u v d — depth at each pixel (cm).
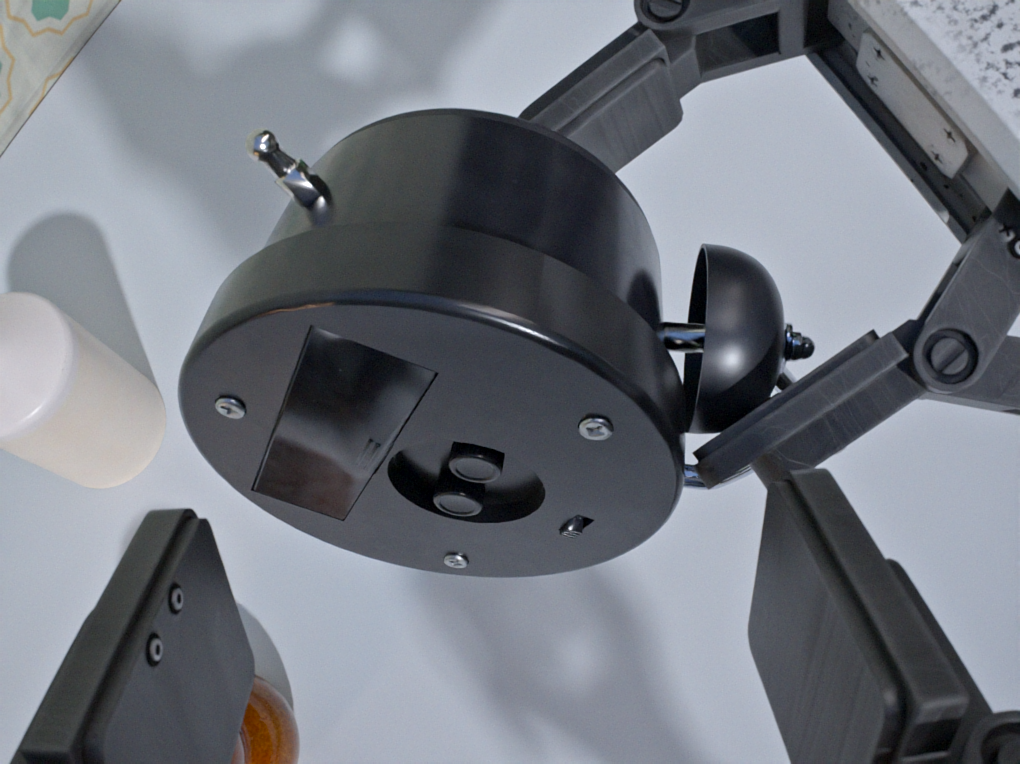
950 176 14.5
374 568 44.0
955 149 13.5
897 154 15.5
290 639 42.7
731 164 52.2
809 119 53.5
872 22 12.2
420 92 53.6
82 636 7.8
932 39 11.5
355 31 55.3
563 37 55.2
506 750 41.2
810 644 8.7
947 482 45.8
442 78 54.0
